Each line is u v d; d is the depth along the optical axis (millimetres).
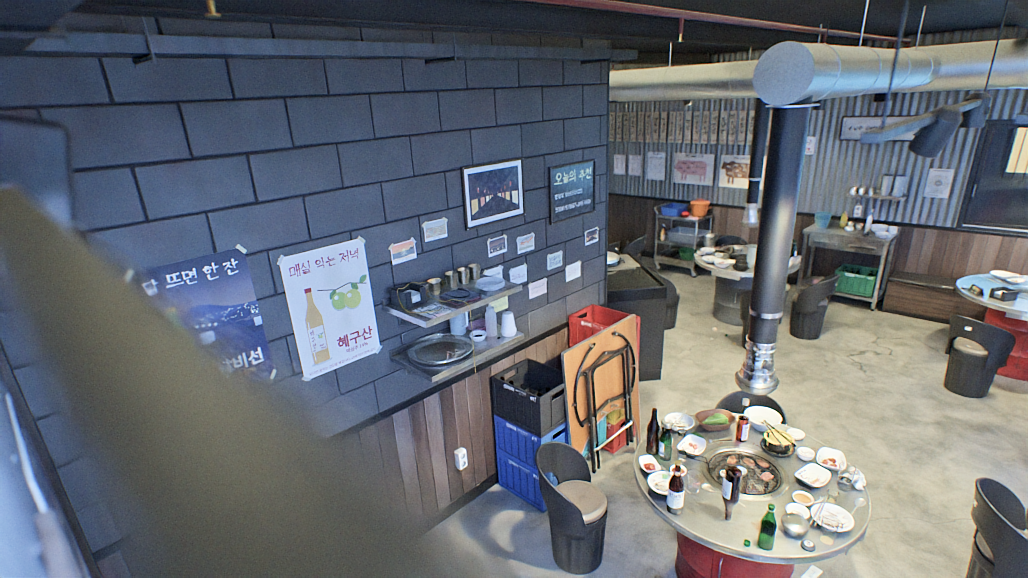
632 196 8576
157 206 1990
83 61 1757
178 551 79
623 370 3709
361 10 1859
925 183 5931
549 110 3355
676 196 8057
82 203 1834
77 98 1766
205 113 2034
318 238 2470
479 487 3688
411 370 2774
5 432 752
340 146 2442
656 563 3103
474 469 3609
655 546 3220
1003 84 3377
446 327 3140
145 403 117
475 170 3028
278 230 2328
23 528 541
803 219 6898
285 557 74
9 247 273
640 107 8049
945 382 4664
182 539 81
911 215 6097
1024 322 4596
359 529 76
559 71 3342
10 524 472
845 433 4146
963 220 5816
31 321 174
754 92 4378
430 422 3224
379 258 2721
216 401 112
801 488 2612
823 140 6489
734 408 3511
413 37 2580
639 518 3438
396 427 3045
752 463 2785
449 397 3291
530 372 3714
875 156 6174
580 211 3790
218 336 2245
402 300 2707
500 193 3204
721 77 4488
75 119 1774
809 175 6702
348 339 2695
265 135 2204
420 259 2905
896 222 6207
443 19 2097
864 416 4341
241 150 2152
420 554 71
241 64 2083
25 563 482
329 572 71
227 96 2074
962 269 5910
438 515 76
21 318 179
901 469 3736
